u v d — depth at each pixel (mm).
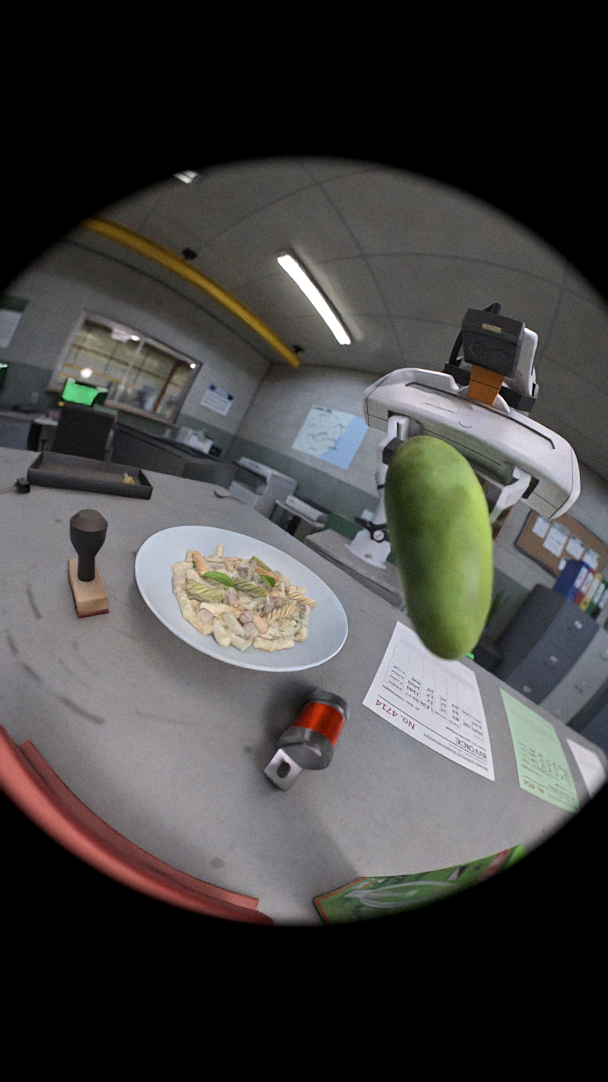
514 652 1238
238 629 192
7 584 96
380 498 836
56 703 68
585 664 721
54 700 69
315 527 2155
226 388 2921
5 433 758
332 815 82
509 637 1450
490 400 119
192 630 172
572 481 85
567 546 1247
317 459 2723
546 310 355
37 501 200
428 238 385
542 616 1127
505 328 67
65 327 892
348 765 126
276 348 2194
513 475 110
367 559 836
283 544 565
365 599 476
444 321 988
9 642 69
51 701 67
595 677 626
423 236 386
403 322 1228
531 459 102
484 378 113
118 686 110
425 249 472
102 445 1230
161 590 191
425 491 87
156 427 2506
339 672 235
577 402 703
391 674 265
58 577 146
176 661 158
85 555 136
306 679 207
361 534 874
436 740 169
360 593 496
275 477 2465
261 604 234
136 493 387
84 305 875
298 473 2869
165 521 373
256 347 2753
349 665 254
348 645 294
